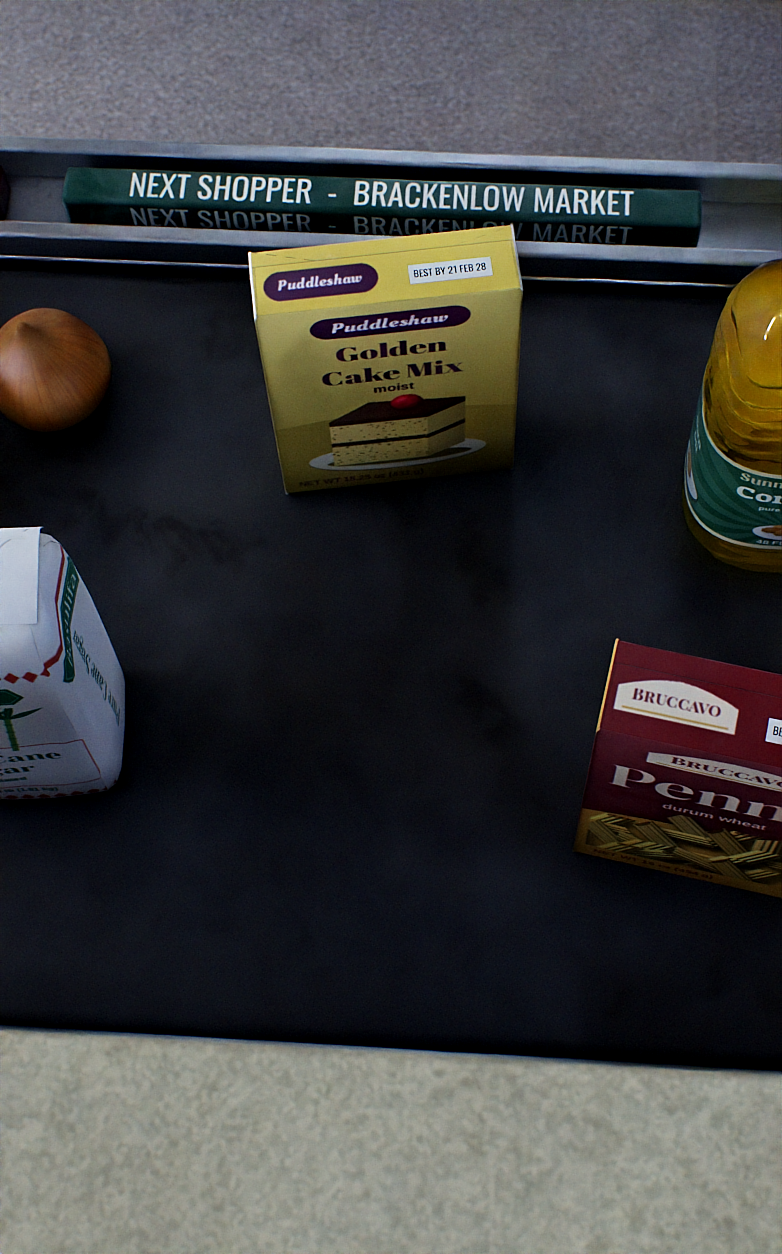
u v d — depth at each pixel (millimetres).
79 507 1092
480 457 1078
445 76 2299
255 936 985
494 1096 495
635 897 990
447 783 1018
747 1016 963
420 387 997
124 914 992
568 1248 479
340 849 1004
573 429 1106
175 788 1020
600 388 1117
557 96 2282
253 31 2334
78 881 1000
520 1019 965
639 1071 498
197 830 1010
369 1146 490
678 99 2277
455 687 1041
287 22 2339
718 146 2247
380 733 1030
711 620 1054
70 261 1163
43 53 2327
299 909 991
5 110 2292
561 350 1129
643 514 1082
